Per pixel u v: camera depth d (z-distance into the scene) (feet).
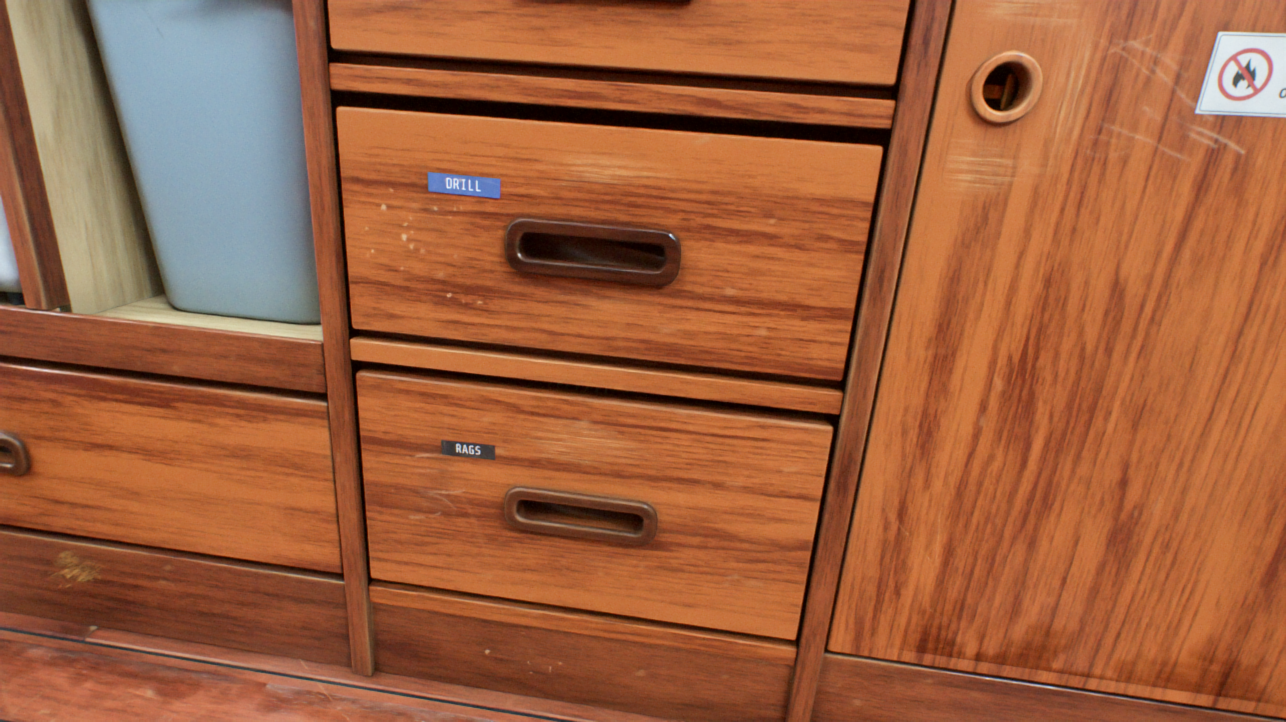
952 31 1.112
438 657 1.697
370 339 1.446
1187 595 1.374
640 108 1.214
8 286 1.571
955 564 1.420
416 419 1.478
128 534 1.692
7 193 1.418
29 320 1.512
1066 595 1.410
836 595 1.490
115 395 1.562
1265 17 1.051
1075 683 1.474
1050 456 1.319
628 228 1.270
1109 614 1.411
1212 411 1.252
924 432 1.337
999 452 1.330
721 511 1.452
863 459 1.380
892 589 1.459
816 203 1.226
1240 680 1.420
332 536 1.611
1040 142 1.147
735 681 1.600
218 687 1.661
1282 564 1.328
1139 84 1.102
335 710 1.621
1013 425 1.309
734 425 1.385
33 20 1.413
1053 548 1.380
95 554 1.737
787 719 1.597
